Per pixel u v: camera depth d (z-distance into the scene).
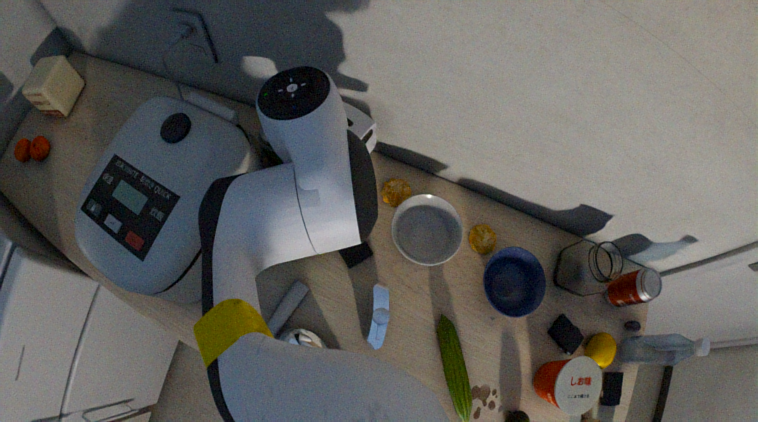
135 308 0.487
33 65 0.535
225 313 0.204
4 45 0.408
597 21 0.256
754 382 0.705
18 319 0.341
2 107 0.476
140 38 0.533
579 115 0.376
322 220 0.291
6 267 0.345
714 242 0.447
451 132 0.515
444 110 0.474
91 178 0.362
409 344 0.536
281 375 0.159
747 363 0.784
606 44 0.273
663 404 1.156
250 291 0.257
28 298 0.367
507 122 0.445
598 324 0.583
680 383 1.119
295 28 0.416
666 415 1.101
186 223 0.366
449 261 0.593
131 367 0.763
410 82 0.447
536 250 0.620
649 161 0.381
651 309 0.871
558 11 0.268
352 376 0.154
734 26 0.171
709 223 0.415
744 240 0.395
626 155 0.394
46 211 0.507
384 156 0.646
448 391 0.515
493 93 0.407
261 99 0.279
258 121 0.640
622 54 0.273
